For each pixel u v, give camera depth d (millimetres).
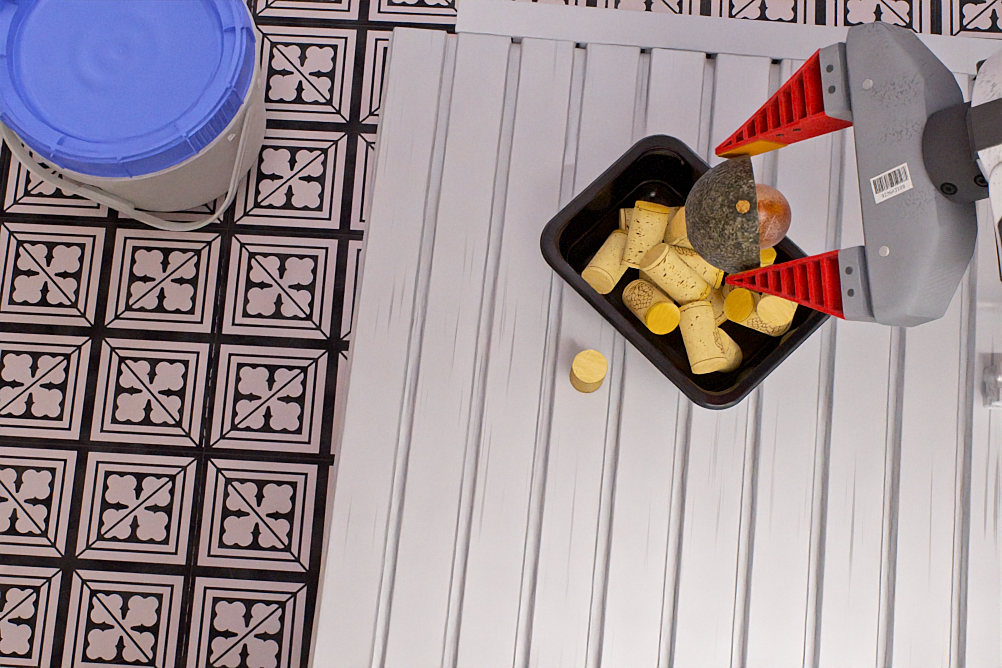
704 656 916
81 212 1774
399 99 1007
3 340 1740
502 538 936
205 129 1519
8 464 1705
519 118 1002
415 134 1001
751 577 926
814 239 976
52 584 1672
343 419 958
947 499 934
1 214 1776
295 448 1700
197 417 1712
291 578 1666
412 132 1001
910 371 953
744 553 941
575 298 971
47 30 1572
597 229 975
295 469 1694
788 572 926
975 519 930
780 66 1013
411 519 940
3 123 1687
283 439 1703
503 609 926
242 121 1583
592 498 940
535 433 951
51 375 1728
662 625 932
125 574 1672
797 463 942
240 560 1672
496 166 995
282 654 1646
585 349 963
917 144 669
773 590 924
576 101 1016
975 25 1797
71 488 1697
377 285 977
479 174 993
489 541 936
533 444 949
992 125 609
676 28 1017
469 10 1024
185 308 1743
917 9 1804
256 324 1736
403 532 939
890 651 914
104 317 1743
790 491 938
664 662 927
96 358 1732
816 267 726
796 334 901
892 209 679
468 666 918
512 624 923
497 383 959
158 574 1671
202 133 1522
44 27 1572
